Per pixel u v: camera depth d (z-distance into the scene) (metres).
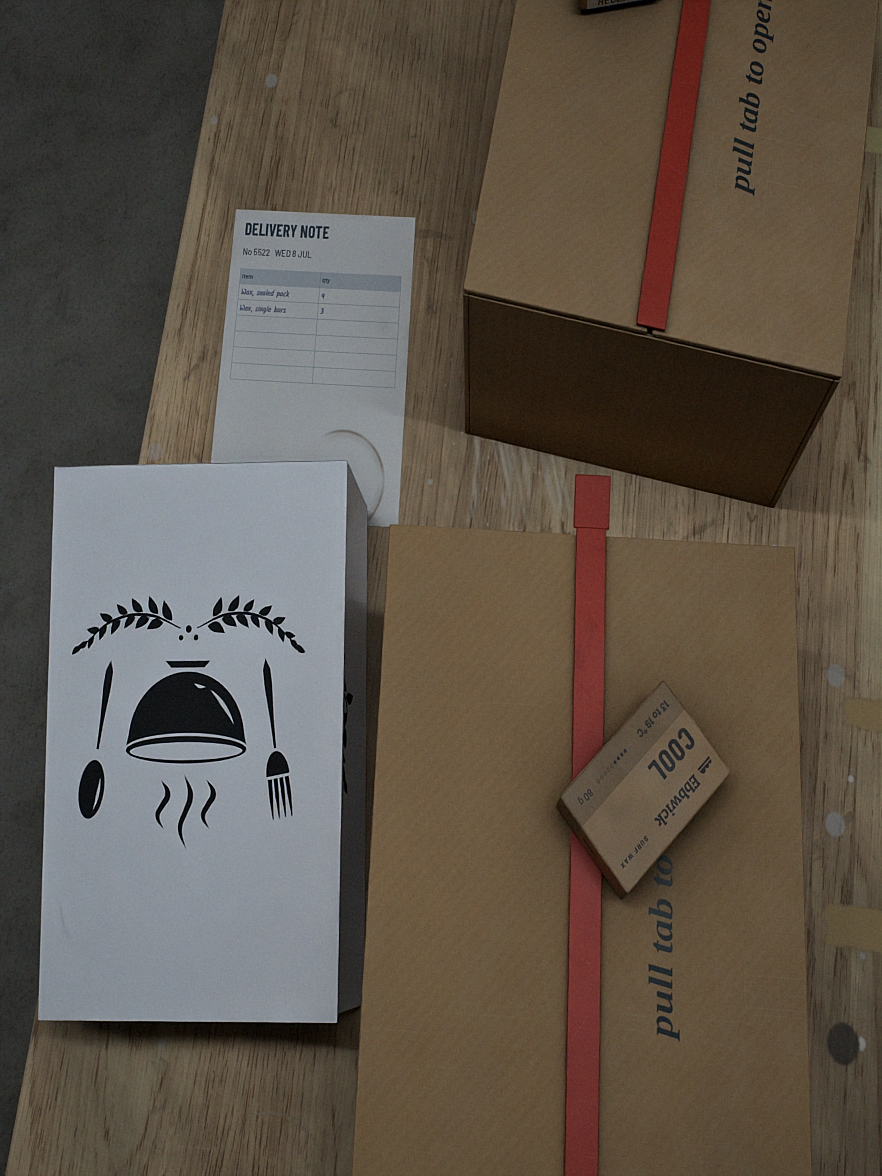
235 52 1.004
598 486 0.724
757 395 0.767
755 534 0.888
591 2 0.784
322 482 0.786
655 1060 0.653
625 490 0.899
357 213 0.963
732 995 0.660
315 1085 0.802
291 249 0.956
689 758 0.667
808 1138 0.641
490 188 0.765
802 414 0.772
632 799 0.661
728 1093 0.648
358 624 0.858
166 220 1.886
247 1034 0.811
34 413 1.811
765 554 0.721
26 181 1.910
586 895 0.672
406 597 0.721
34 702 1.701
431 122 0.982
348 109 0.987
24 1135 0.799
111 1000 0.753
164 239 1.878
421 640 0.714
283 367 0.931
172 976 0.753
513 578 0.722
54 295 1.859
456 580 0.722
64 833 0.768
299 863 0.757
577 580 0.717
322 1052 0.807
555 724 0.699
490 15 1.006
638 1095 0.649
